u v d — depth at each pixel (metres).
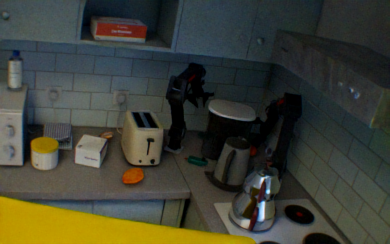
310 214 1.785
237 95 2.379
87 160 1.819
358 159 1.648
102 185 1.715
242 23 1.823
